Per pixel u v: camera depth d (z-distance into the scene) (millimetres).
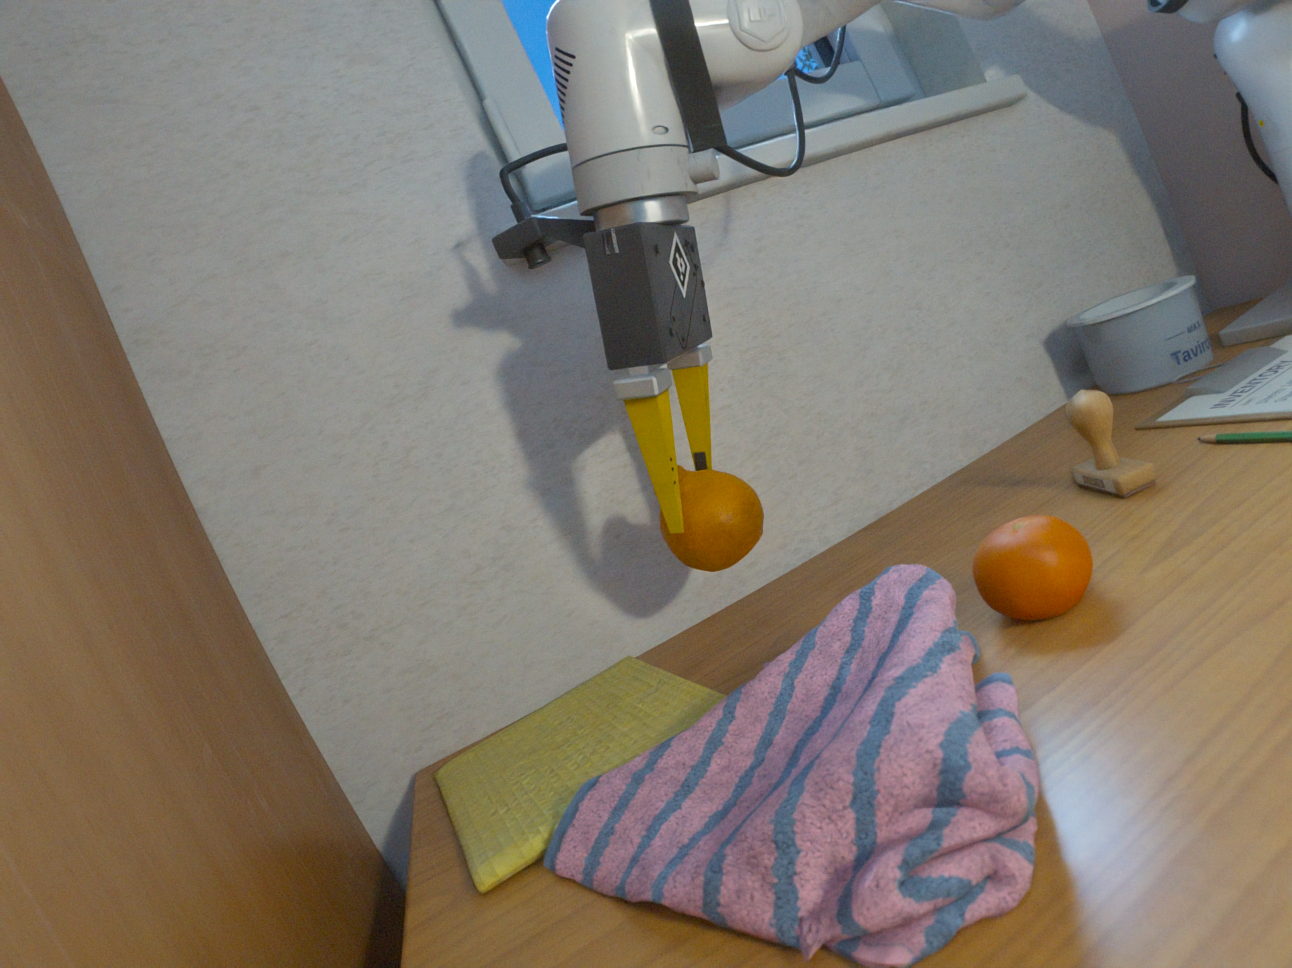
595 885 287
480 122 658
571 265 585
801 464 639
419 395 544
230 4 511
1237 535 326
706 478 449
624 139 373
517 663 556
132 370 471
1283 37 545
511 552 559
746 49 372
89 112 478
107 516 344
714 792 296
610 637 579
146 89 490
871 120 656
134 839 244
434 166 555
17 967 177
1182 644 270
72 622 271
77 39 477
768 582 623
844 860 218
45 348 352
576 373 582
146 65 491
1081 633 315
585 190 394
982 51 741
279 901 323
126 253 483
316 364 522
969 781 200
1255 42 561
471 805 400
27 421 304
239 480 501
